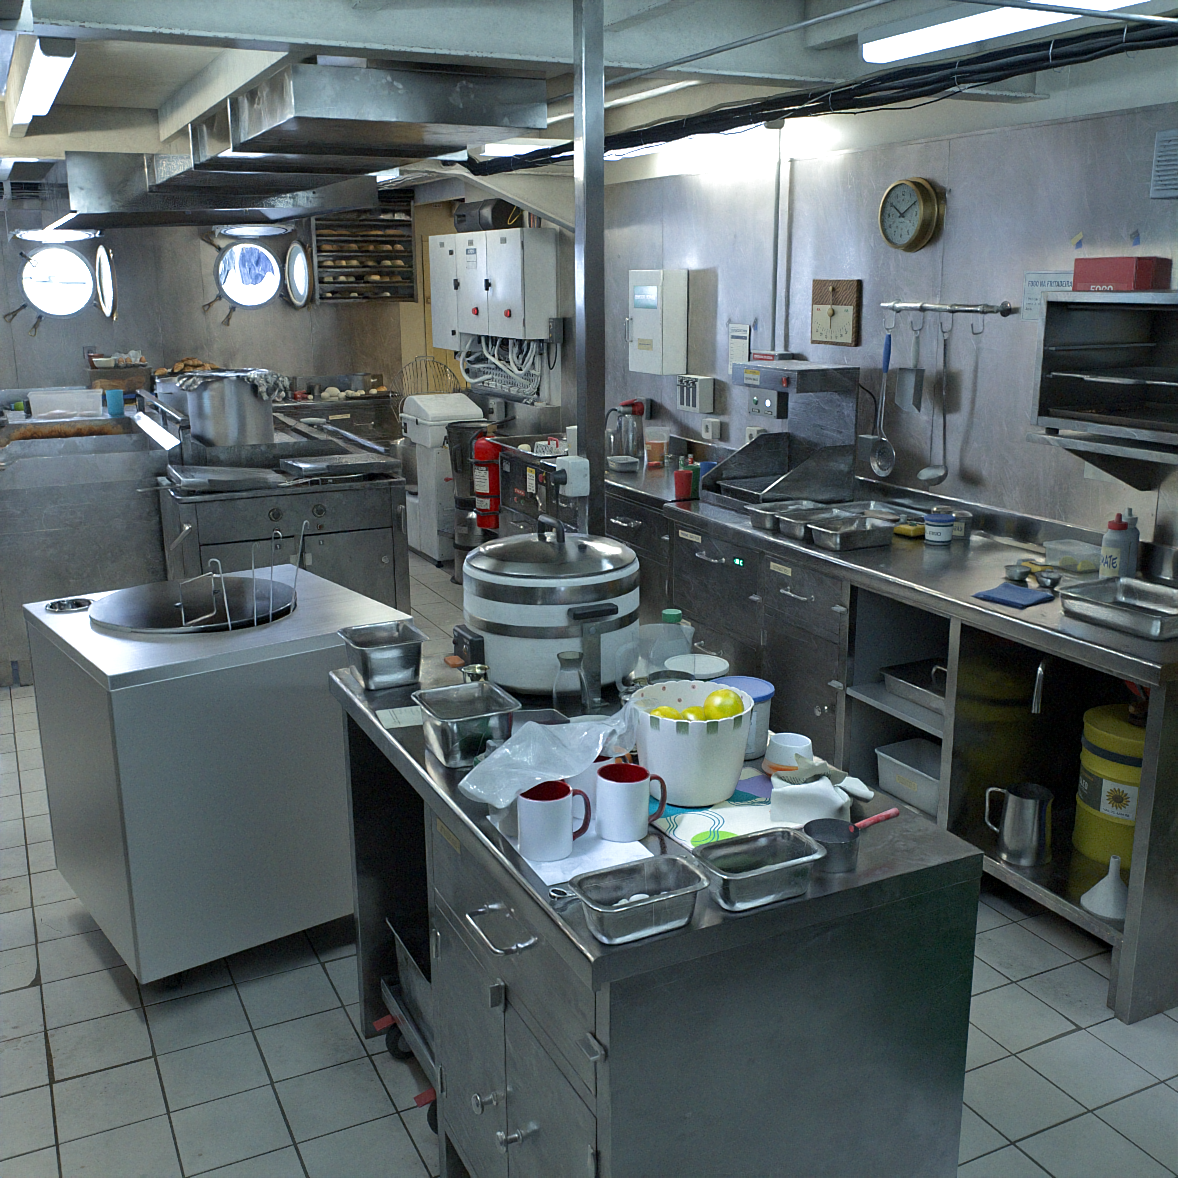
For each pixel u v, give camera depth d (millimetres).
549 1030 1780
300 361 8863
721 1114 1704
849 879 1743
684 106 4936
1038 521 3768
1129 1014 2903
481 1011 2059
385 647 2513
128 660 2796
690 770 1931
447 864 2137
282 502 5023
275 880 3043
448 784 2077
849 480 4409
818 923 1707
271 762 2974
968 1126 2571
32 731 4843
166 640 2948
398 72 2955
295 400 8380
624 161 5882
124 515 5377
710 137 4783
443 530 7303
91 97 5037
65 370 8193
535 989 1814
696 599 4503
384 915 2825
